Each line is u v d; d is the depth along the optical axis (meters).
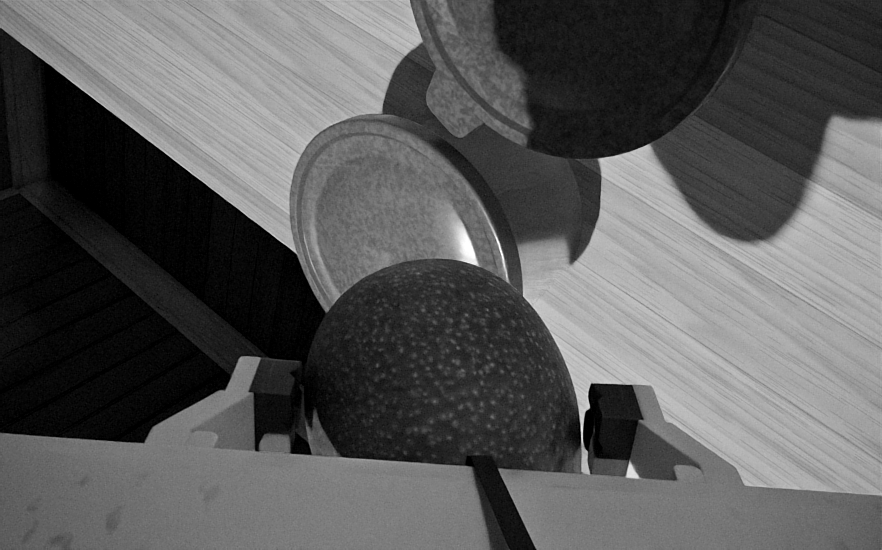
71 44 0.586
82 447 0.160
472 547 0.144
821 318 0.339
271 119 0.491
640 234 0.373
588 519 0.152
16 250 2.303
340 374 0.198
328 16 0.432
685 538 0.150
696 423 0.397
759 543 0.150
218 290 2.243
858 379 0.340
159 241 2.323
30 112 2.364
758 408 0.373
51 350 2.090
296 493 0.153
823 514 0.158
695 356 0.382
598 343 0.413
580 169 0.378
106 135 2.265
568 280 0.408
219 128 0.524
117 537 0.140
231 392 0.194
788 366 0.356
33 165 2.475
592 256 0.394
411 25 0.402
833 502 0.162
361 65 0.432
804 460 0.370
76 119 2.324
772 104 0.316
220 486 0.153
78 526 0.142
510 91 0.295
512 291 0.211
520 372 0.194
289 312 2.088
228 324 2.277
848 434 0.352
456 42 0.299
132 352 2.144
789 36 0.303
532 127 0.295
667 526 0.152
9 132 2.354
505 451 0.190
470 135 0.408
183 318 2.261
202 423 0.182
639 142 0.270
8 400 1.960
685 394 0.394
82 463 0.155
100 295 2.256
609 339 0.408
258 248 2.058
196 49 0.506
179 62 0.521
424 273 0.205
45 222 2.407
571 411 0.206
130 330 2.194
